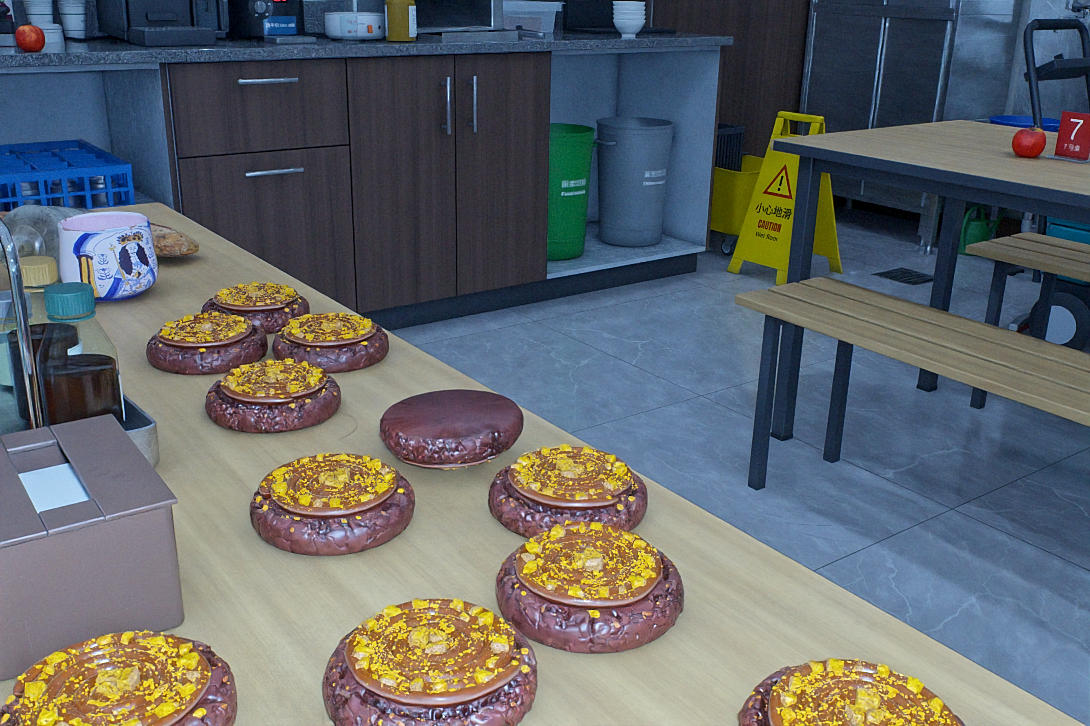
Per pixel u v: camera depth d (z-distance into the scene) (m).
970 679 0.568
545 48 3.348
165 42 2.786
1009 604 1.995
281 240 3.039
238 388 0.857
